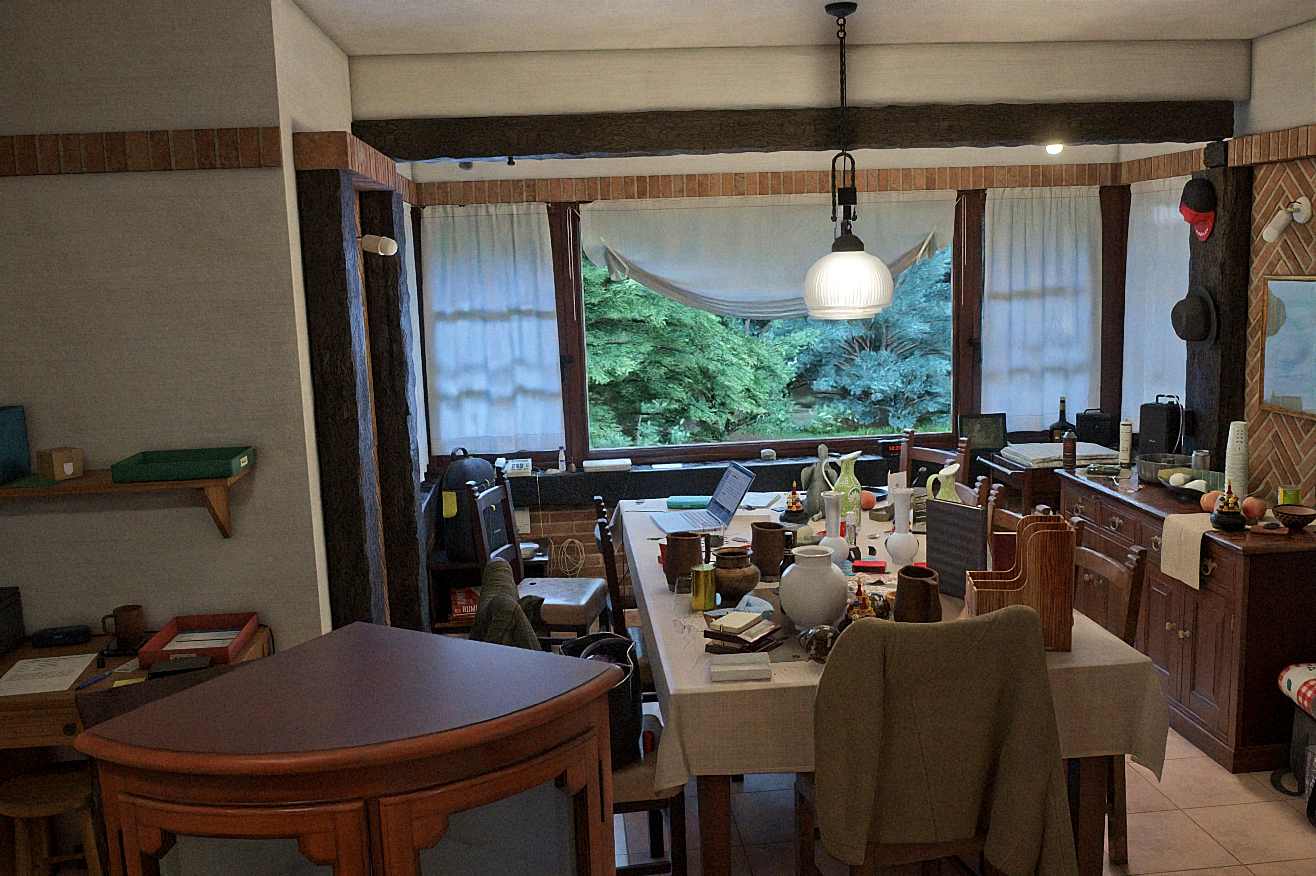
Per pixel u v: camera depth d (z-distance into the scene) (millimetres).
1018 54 4696
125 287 3325
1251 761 3928
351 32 4032
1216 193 4861
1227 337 4892
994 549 3345
